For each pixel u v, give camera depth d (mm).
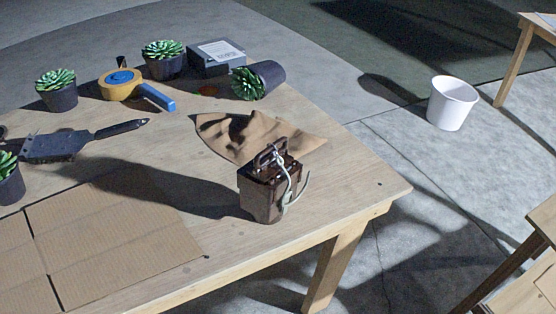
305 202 809
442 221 1718
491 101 2257
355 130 2070
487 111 2189
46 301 702
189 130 944
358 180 837
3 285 723
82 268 738
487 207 1753
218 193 831
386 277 1578
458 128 2066
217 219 795
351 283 1573
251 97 974
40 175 890
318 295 1338
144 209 807
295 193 744
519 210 1735
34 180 883
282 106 984
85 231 785
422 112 2163
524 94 2338
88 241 771
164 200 818
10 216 818
